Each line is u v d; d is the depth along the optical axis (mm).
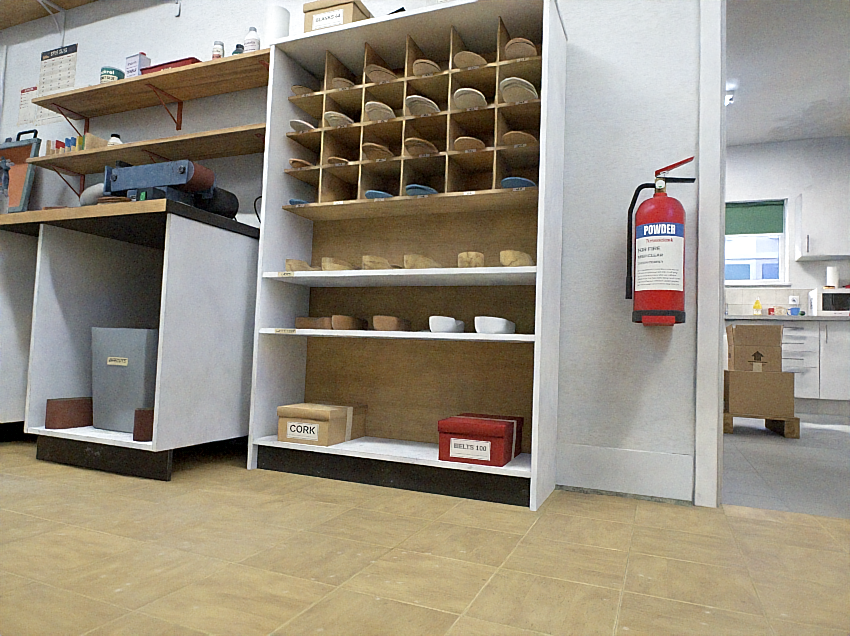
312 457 1949
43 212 1980
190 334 1871
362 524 1436
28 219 2009
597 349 1905
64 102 2774
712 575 1179
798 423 3449
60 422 1988
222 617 916
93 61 2983
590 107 1967
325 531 1370
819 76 4533
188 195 2154
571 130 1987
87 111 2875
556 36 1812
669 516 1617
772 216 5927
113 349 1995
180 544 1240
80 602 946
